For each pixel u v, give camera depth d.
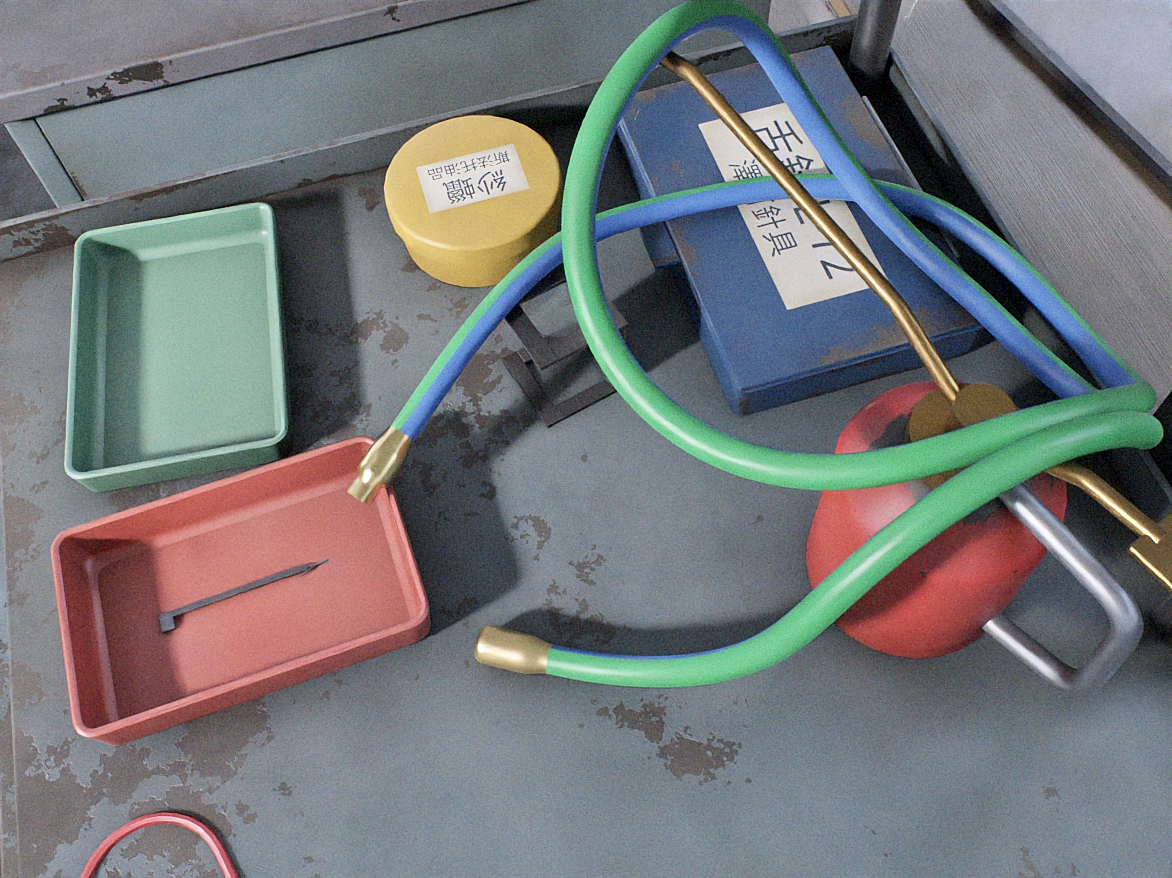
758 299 0.483
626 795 0.410
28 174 1.728
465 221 0.501
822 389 0.482
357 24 0.627
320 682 0.435
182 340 0.513
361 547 0.459
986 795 0.405
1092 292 0.537
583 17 0.680
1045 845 0.396
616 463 0.476
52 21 0.627
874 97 0.570
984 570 0.364
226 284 0.528
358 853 0.404
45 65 0.610
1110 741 0.412
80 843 0.410
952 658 0.429
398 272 0.531
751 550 0.454
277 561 0.458
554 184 0.509
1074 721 0.416
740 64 0.573
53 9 0.632
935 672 0.427
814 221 0.363
